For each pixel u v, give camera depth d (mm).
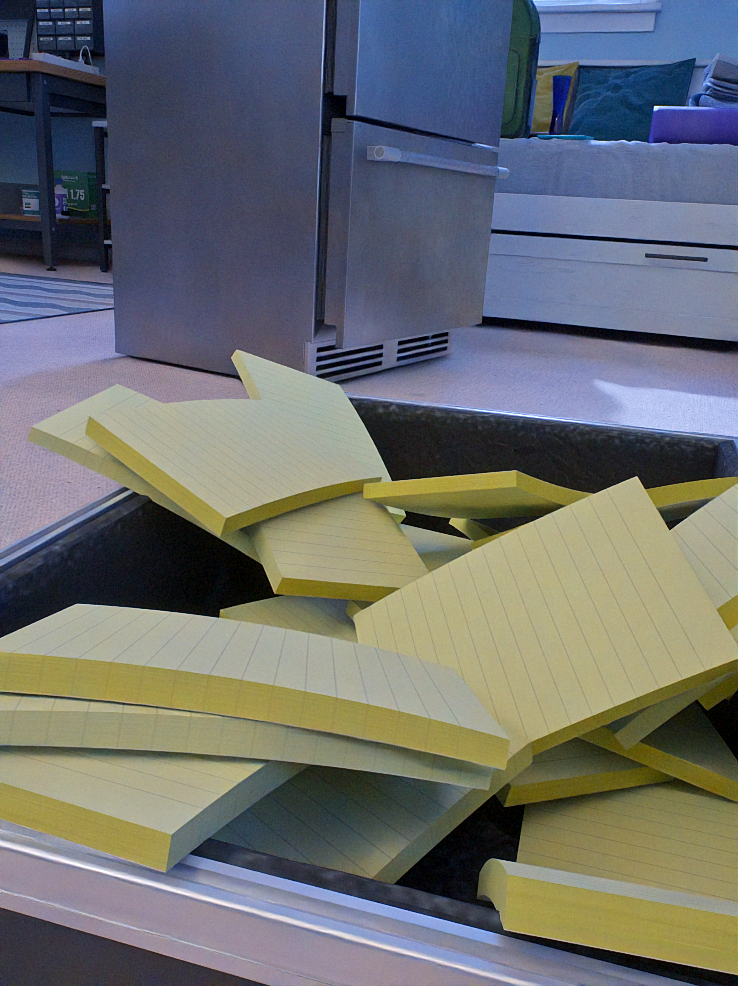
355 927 187
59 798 206
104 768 225
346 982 188
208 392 1562
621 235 2459
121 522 426
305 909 196
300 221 1519
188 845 204
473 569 400
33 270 3678
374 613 418
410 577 470
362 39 1389
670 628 337
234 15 1488
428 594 405
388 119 1503
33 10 4065
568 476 677
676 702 345
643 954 175
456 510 536
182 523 492
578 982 182
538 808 369
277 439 513
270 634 321
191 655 260
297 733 242
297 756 242
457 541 621
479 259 1943
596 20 3242
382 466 648
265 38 1467
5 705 227
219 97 1545
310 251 1523
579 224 2493
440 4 1569
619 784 376
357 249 1508
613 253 2480
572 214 2492
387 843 288
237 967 196
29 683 235
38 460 1110
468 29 1676
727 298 2409
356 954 185
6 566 359
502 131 2678
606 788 373
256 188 1551
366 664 301
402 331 1709
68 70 3542
